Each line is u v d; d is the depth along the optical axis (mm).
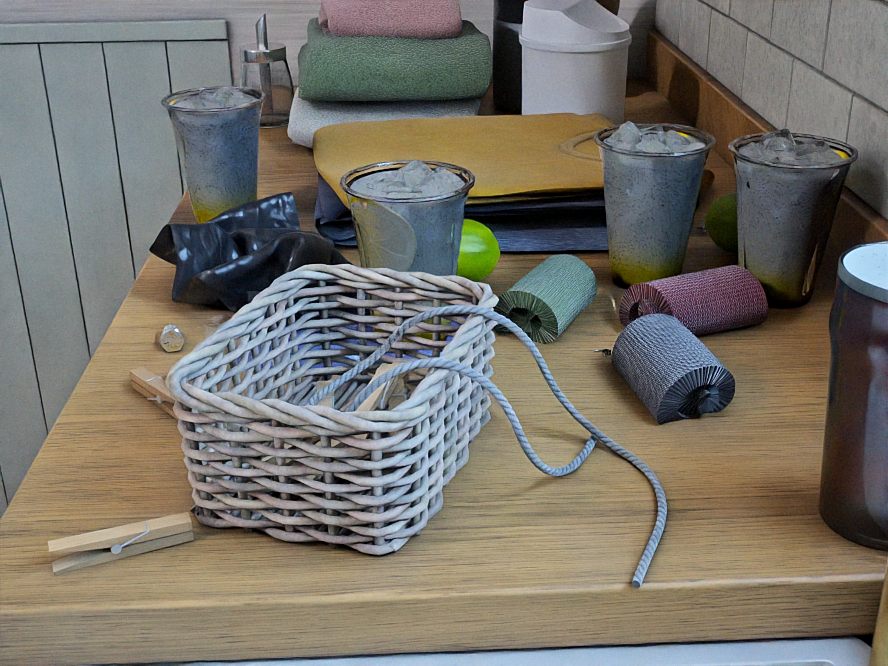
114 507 647
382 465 572
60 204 1723
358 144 1127
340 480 656
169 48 1633
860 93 912
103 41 1620
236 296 892
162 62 1640
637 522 627
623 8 1643
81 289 1784
